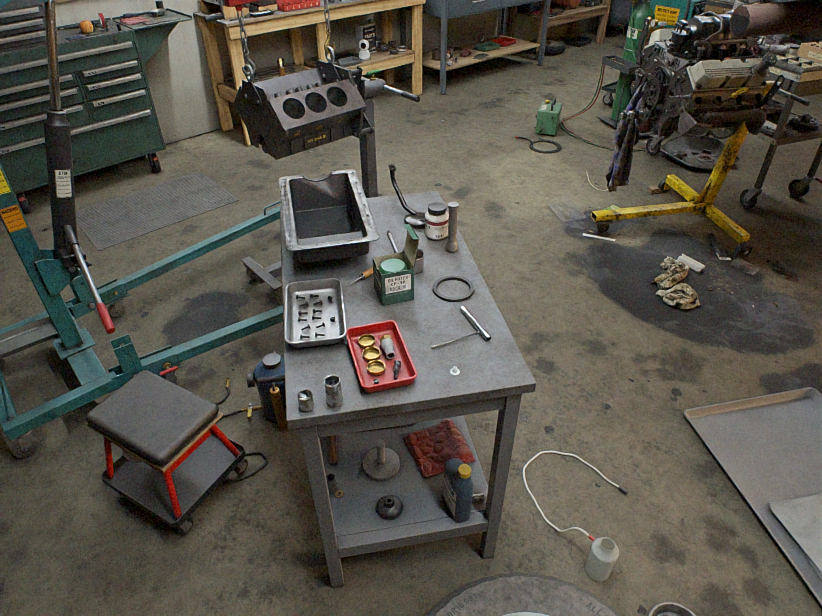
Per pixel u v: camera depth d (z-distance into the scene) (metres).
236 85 4.077
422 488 1.716
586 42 6.663
